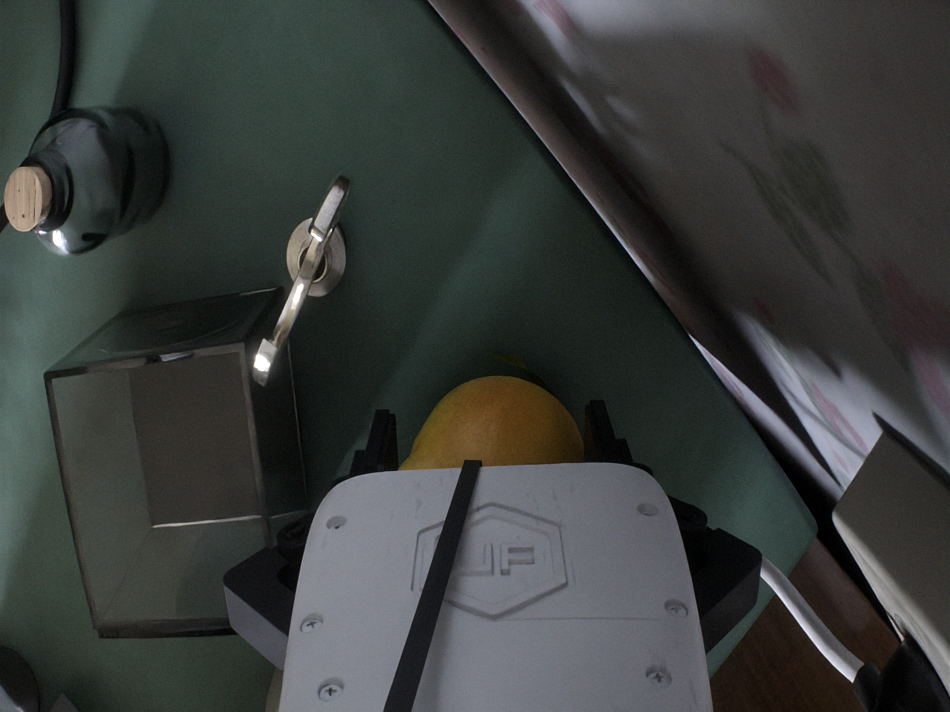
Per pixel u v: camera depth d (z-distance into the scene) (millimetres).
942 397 134
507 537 189
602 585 170
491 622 160
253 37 295
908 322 130
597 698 141
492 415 269
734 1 113
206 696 346
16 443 320
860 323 162
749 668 394
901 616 173
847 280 152
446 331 320
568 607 163
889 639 311
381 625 163
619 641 154
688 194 244
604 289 319
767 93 127
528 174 310
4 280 306
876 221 117
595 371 325
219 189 305
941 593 145
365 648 158
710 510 340
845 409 234
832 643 219
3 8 284
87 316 311
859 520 188
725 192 201
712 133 175
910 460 180
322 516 204
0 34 286
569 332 322
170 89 297
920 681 160
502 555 181
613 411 329
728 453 335
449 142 306
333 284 275
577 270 318
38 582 332
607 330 323
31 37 288
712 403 331
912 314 126
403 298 316
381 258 313
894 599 168
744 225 206
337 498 210
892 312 136
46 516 327
